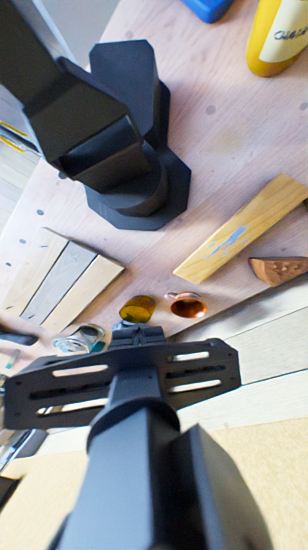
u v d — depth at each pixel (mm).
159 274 363
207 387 103
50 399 85
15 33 78
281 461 125
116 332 135
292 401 192
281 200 238
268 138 227
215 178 258
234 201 272
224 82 206
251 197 266
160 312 421
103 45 170
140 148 152
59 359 101
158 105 210
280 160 238
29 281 374
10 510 276
